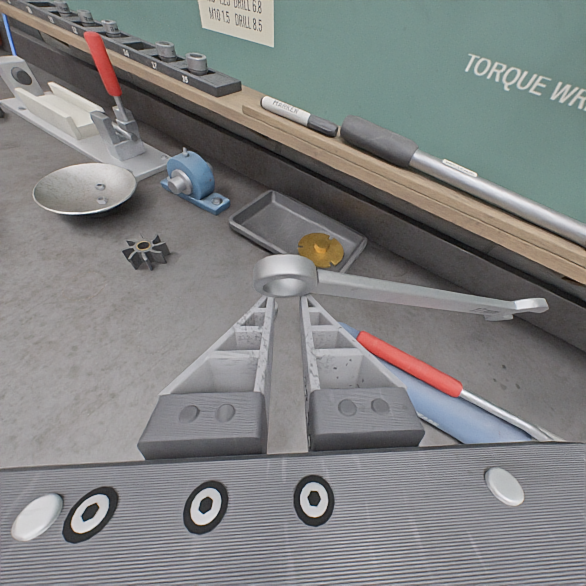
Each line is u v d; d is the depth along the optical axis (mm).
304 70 379
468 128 321
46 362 289
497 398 343
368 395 67
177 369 305
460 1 259
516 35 255
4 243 372
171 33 455
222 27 401
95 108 530
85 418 264
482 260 403
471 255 407
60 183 429
